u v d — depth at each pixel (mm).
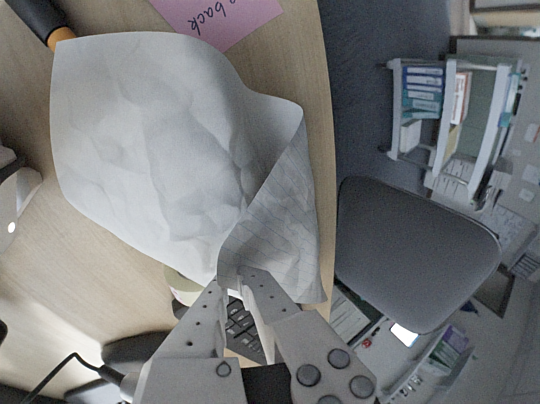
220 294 83
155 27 74
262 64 117
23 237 76
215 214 84
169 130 64
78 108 52
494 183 1353
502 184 1290
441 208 266
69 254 102
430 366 1204
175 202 75
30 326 94
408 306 374
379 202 362
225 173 78
